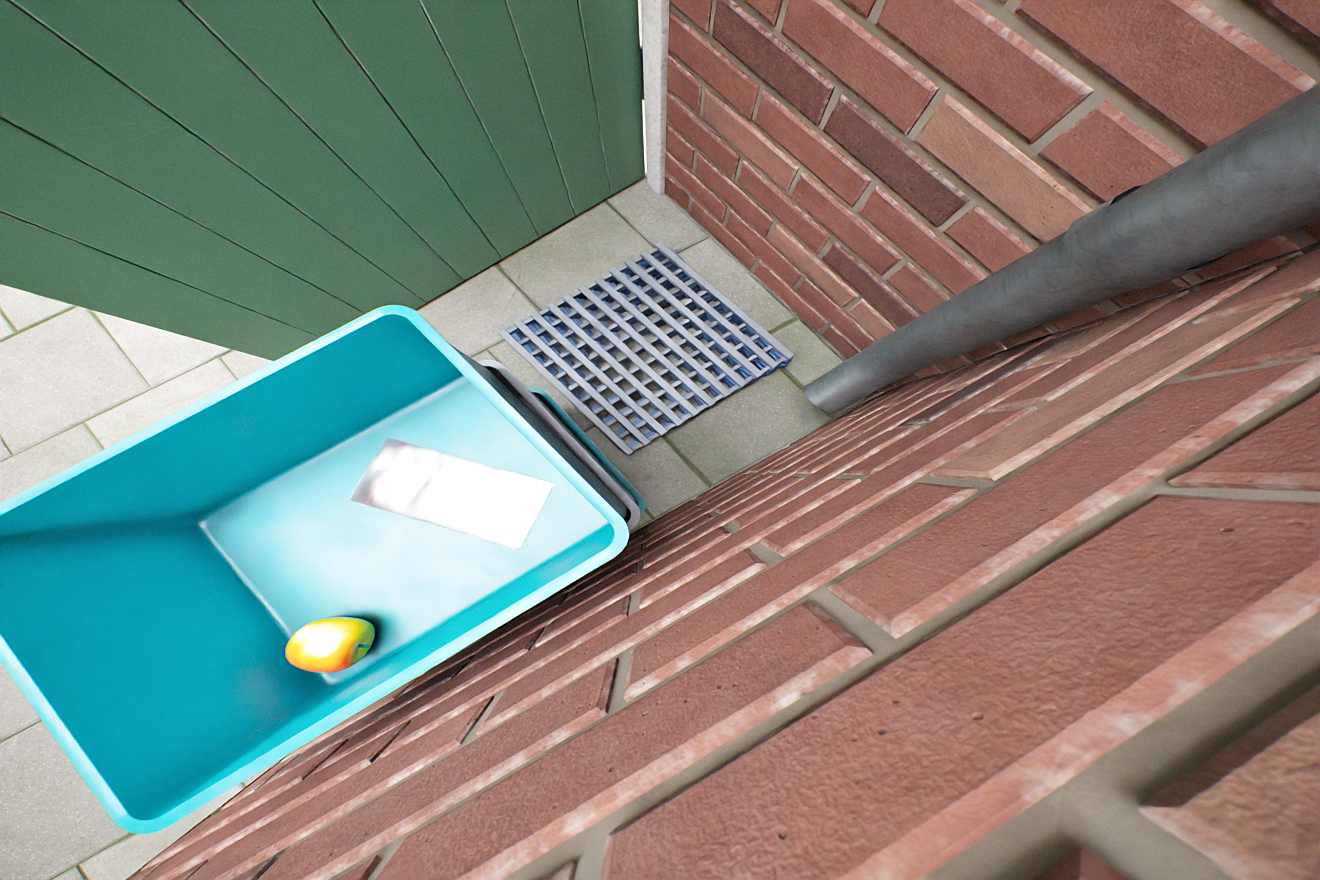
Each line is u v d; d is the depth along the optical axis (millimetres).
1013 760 82
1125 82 300
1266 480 115
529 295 888
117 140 407
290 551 470
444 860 143
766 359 805
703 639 202
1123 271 298
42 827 723
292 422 406
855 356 654
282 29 405
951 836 76
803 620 170
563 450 435
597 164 808
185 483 402
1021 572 136
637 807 126
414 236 709
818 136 527
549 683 255
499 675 330
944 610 138
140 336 874
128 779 292
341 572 466
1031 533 147
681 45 586
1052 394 281
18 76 342
